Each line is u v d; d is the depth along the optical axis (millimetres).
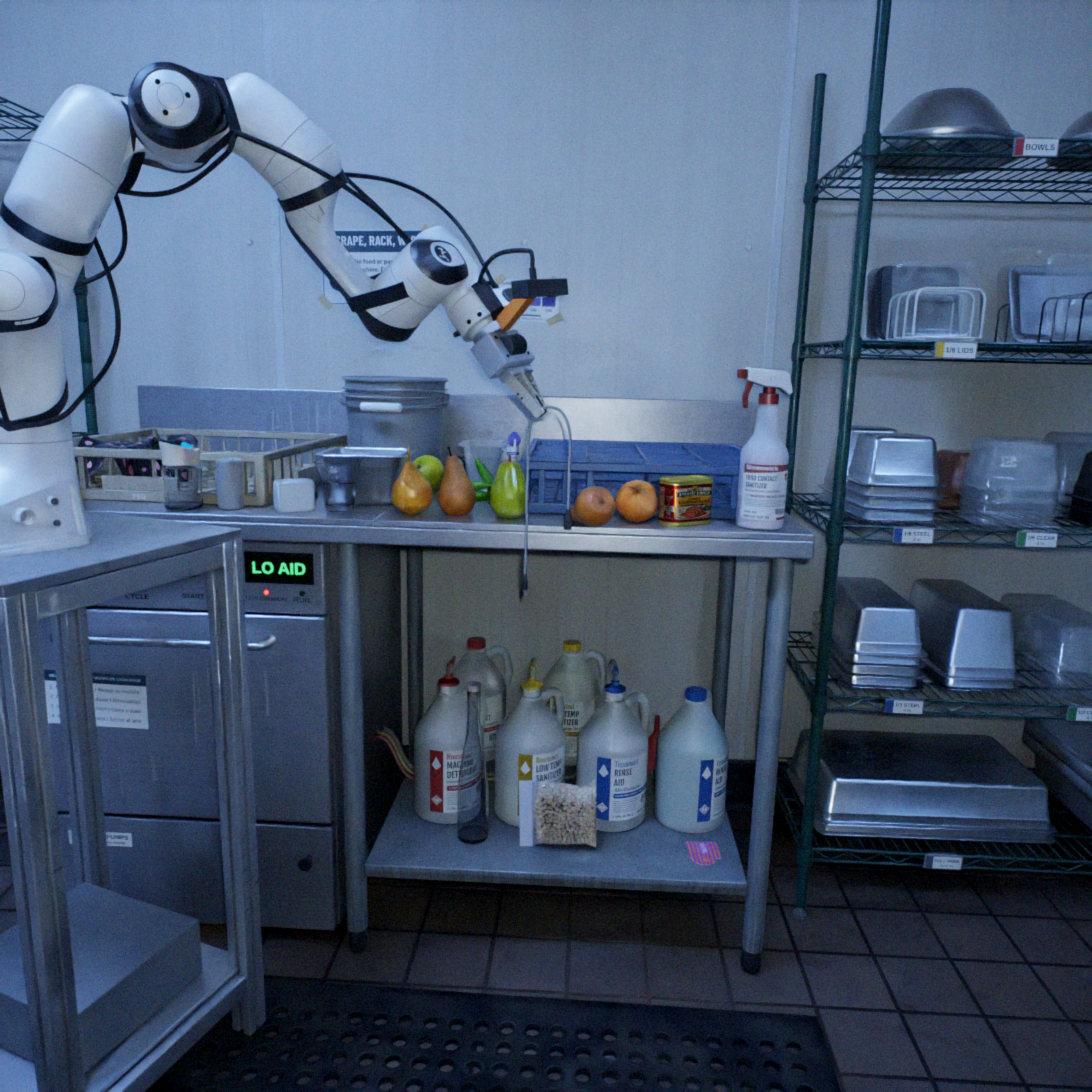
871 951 1783
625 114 2009
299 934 1785
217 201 2091
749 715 2294
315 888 1724
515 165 2043
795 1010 1608
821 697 1761
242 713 1378
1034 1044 1541
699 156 2020
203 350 2165
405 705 2334
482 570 2248
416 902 1900
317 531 1524
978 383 2094
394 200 2071
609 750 1793
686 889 1683
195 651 1629
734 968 1717
